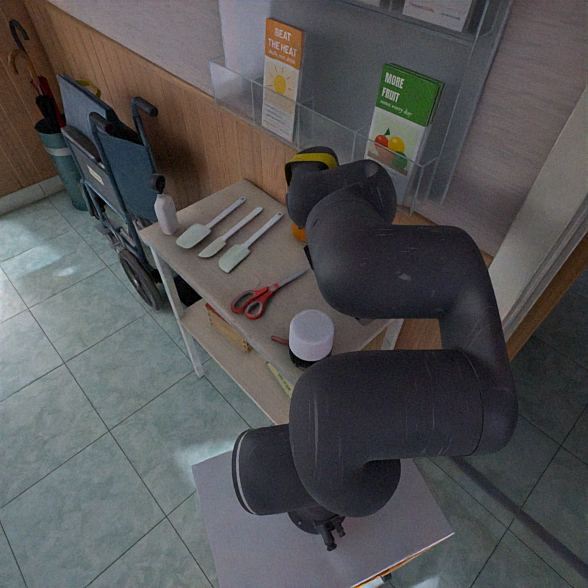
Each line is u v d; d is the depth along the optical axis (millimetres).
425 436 291
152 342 1809
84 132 1528
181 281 1743
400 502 790
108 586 1244
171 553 1299
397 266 326
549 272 780
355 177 558
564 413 1617
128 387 1668
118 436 1538
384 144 701
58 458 1483
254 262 1024
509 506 1396
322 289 349
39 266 2096
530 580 1267
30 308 1922
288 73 792
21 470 1456
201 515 1370
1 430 1547
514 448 1526
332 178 562
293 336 760
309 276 996
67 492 1411
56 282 2028
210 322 1372
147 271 1860
